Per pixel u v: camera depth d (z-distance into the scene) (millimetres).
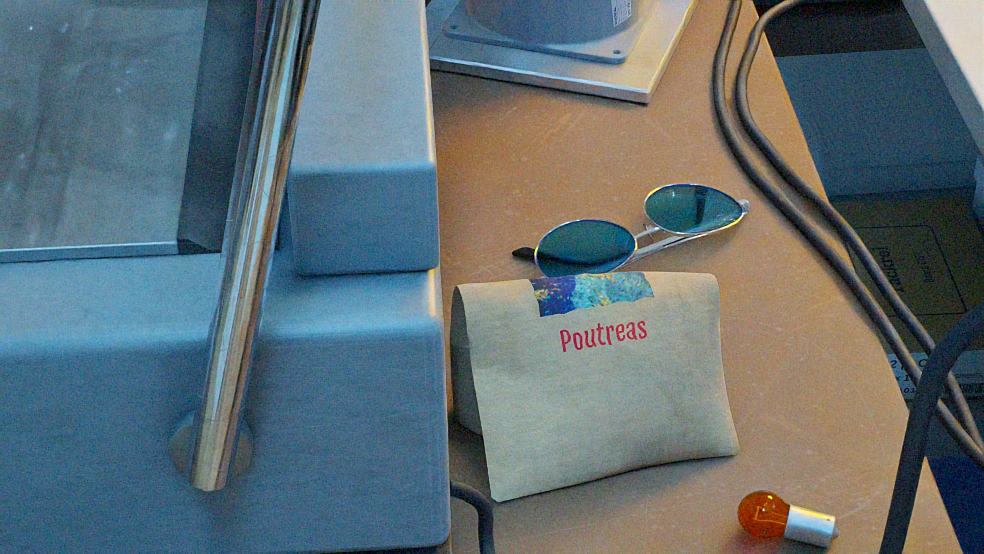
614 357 853
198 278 666
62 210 692
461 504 851
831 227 1030
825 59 2409
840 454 877
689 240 999
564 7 1151
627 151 1097
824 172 2257
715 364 877
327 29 716
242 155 565
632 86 1137
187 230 678
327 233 652
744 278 992
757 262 1004
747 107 1124
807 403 907
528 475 850
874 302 962
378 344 647
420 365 655
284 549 708
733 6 1229
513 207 1050
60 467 674
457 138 1110
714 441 870
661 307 863
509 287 855
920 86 2351
